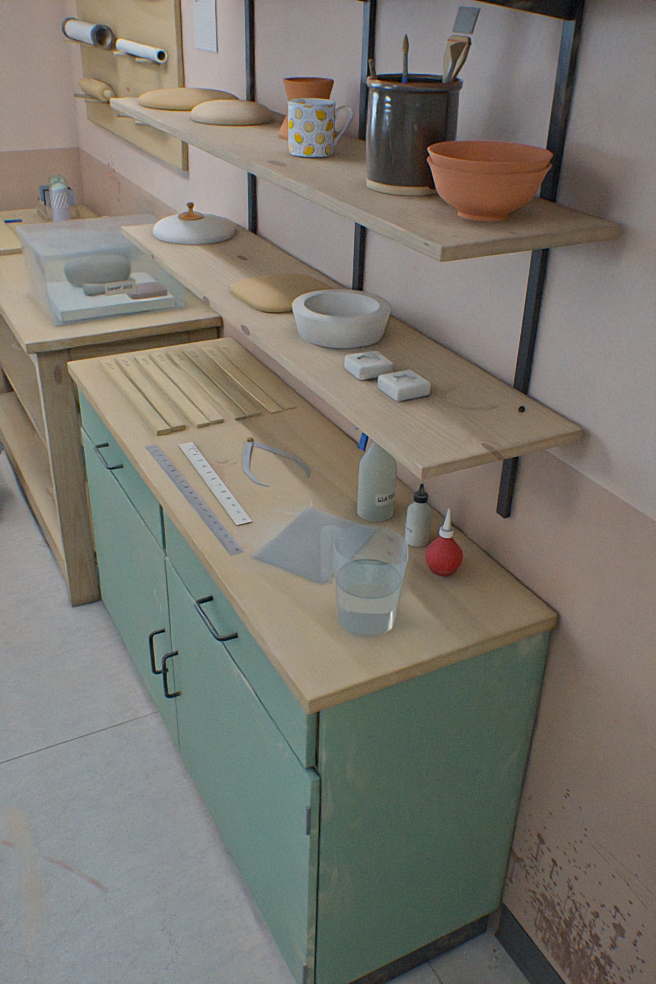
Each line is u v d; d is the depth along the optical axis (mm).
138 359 2409
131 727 2445
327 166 1495
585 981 1690
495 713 1579
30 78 3501
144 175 3010
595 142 1233
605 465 1349
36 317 2581
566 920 1699
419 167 1296
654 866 1444
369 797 1518
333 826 1508
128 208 3254
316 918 1619
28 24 3416
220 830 2043
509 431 1337
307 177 1414
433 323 1675
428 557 1587
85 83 3144
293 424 2115
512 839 1815
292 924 1691
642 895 1486
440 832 1670
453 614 1509
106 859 2085
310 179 1401
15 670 2629
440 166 1153
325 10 1779
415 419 1365
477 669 1497
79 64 3424
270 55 2026
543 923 1778
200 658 1877
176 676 2107
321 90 1663
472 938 1938
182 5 2414
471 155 1251
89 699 2533
